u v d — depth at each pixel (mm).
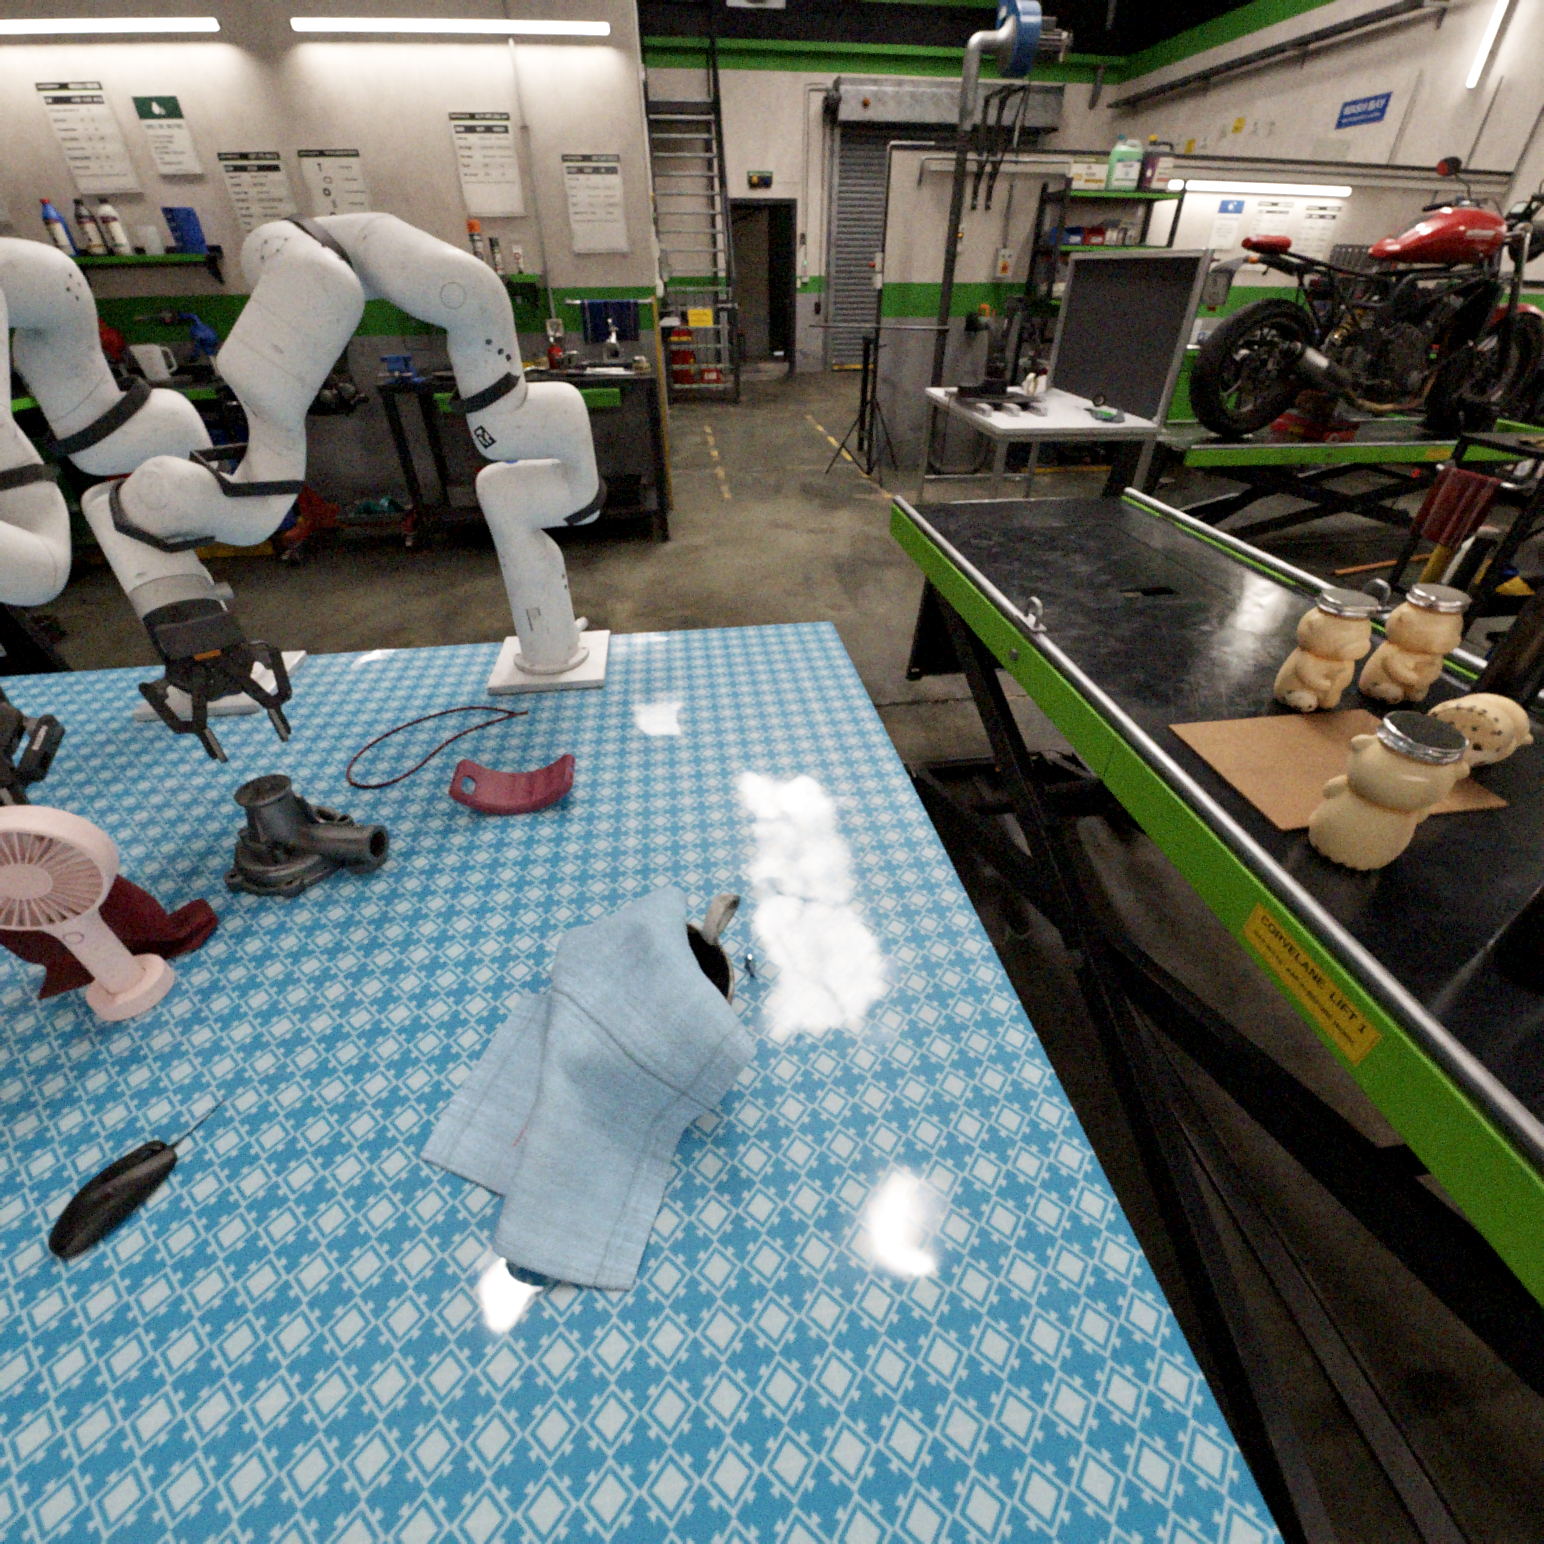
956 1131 547
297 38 3099
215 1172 519
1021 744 1327
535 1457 393
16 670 1840
